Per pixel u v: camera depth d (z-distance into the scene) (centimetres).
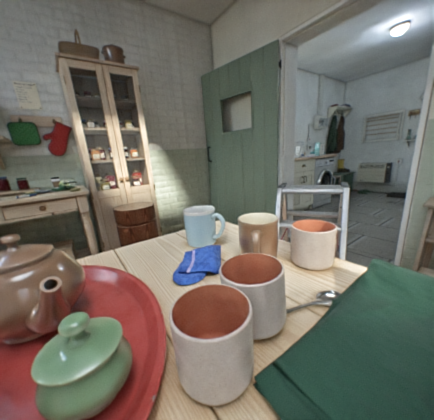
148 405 17.9
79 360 17.3
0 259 26.0
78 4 187.6
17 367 24.3
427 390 17.2
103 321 21.5
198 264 41.0
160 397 20.3
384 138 426.6
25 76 176.4
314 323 27.6
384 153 431.8
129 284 37.5
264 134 220.7
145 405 18.0
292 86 211.9
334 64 359.4
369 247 213.4
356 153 472.4
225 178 273.7
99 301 35.0
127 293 36.5
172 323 18.8
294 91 214.9
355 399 17.1
